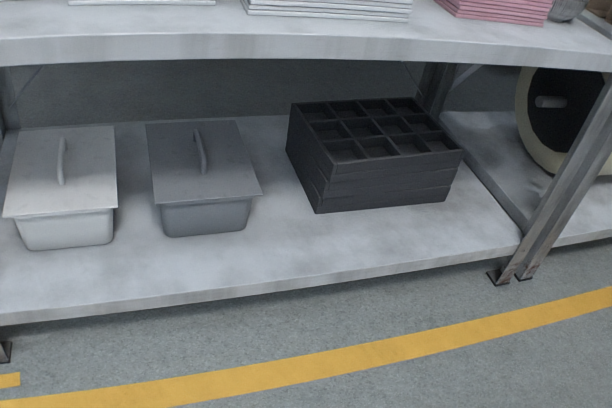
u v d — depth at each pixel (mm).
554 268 1077
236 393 750
